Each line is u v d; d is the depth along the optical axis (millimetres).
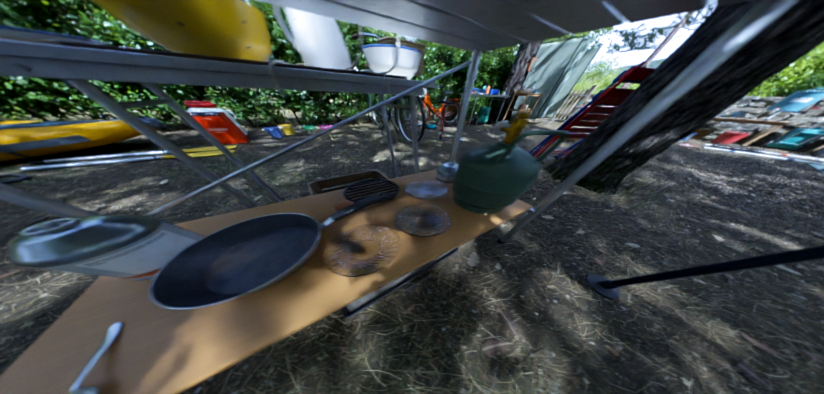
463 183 374
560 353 393
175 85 1760
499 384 347
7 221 676
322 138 2050
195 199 857
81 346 187
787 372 380
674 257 660
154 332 200
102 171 1078
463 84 3401
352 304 460
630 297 515
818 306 517
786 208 1047
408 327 426
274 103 2182
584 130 1237
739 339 430
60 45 205
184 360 181
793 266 642
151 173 1084
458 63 3176
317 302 236
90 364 170
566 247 679
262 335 202
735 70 631
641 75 881
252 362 360
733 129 3094
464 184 372
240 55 307
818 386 365
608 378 361
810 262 669
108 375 170
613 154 980
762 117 2852
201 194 901
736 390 354
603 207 959
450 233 367
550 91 3429
